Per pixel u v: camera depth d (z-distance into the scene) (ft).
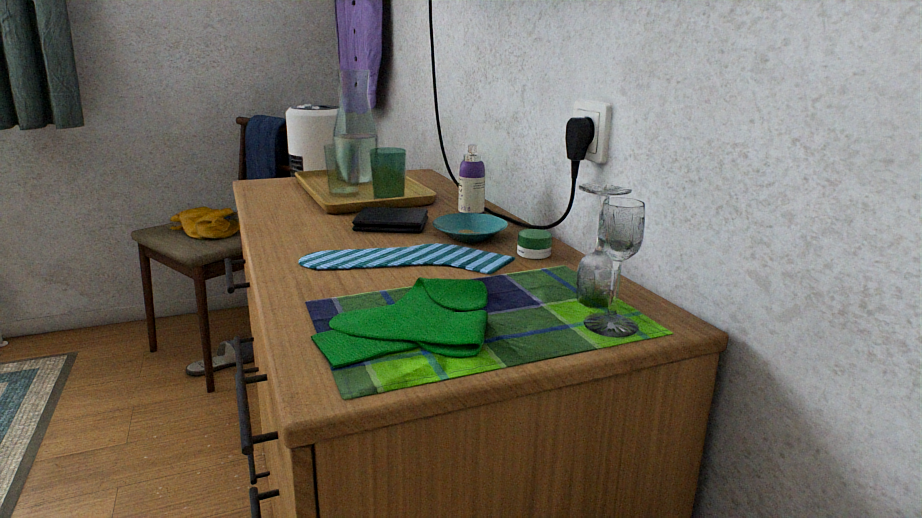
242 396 2.308
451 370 1.755
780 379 1.920
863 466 1.691
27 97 6.223
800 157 1.769
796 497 1.912
